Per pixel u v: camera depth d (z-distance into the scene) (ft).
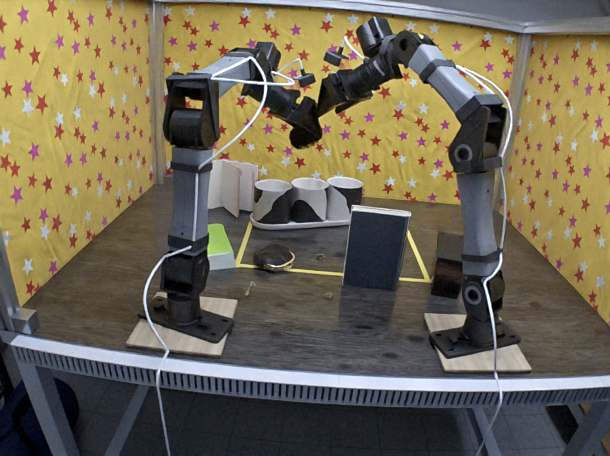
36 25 2.526
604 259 3.049
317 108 3.140
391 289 3.250
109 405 5.407
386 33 2.788
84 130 3.400
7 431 3.897
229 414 5.525
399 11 4.362
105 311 2.735
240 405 5.697
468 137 2.333
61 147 3.069
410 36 2.549
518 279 3.538
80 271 3.174
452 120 4.915
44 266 2.947
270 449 5.036
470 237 2.484
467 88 2.383
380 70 2.805
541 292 3.340
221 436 5.161
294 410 5.687
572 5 6.658
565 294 3.319
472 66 4.663
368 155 5.123
